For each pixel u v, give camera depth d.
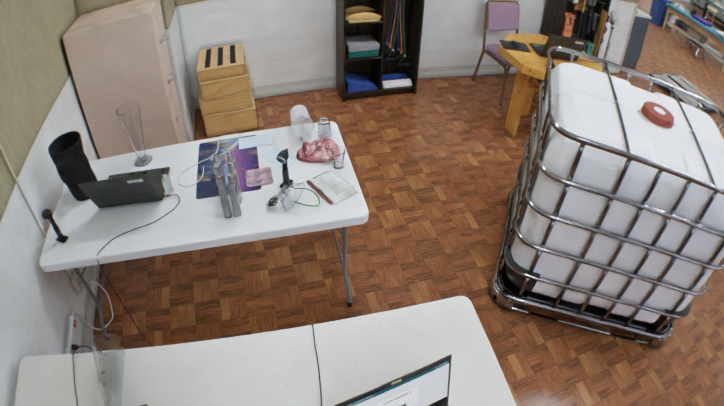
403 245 2.799
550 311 2.327
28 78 1.791
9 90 1.583
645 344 2.232
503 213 3.015
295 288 2.554
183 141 3.265
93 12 2.482
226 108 3.494
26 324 1.523
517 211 2.245
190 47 3.517
